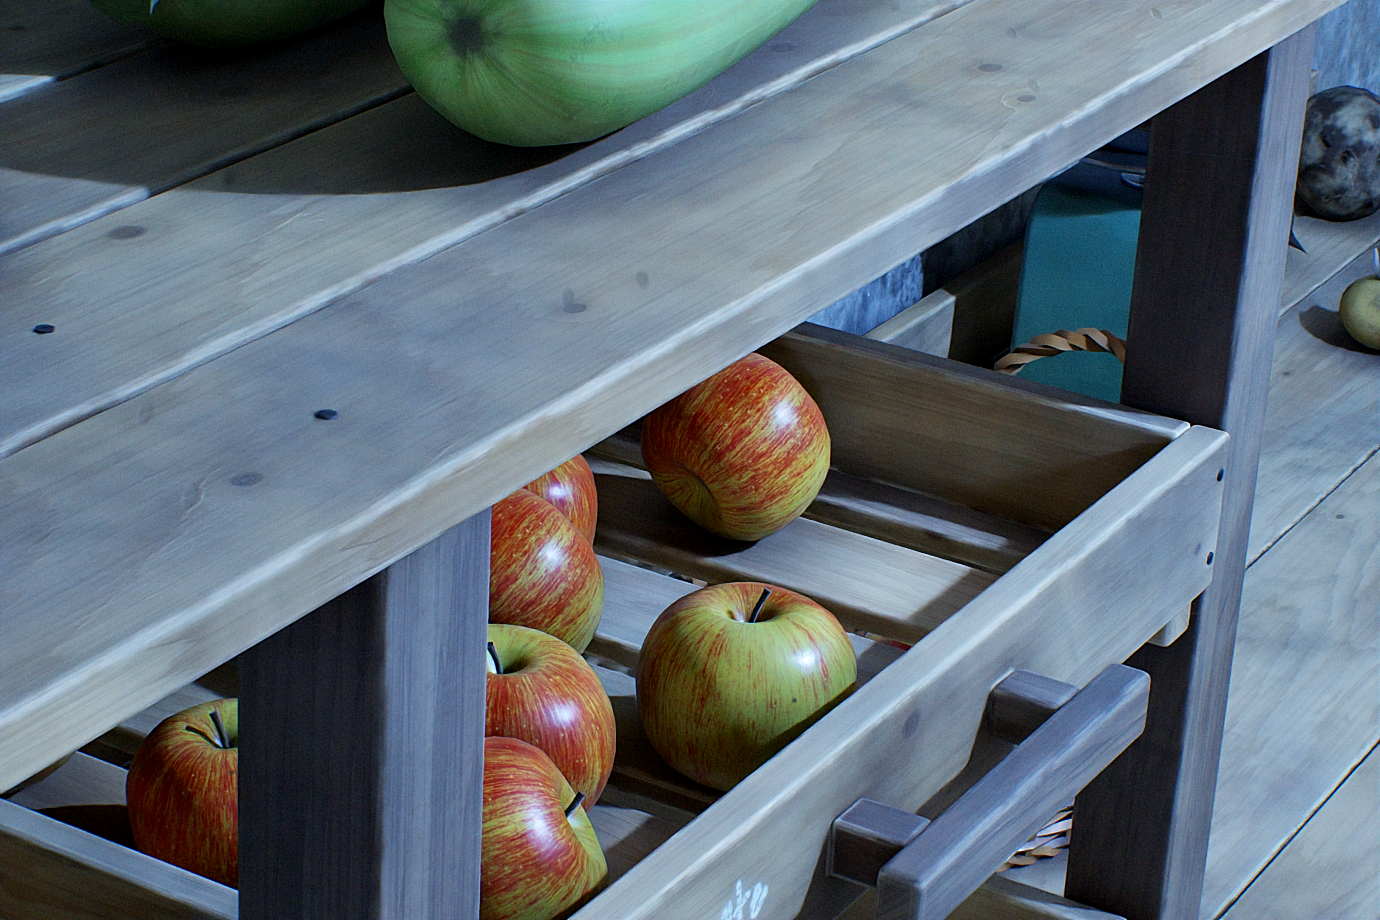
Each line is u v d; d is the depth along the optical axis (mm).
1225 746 1865
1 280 864
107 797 1069
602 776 1052
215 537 730
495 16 917
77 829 948
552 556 1114
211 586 707
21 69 1028
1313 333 2461
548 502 1133
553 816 953
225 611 707
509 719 1028
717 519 1253
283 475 761
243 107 1005
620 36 929
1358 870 1747
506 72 923
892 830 1017
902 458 1321
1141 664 1317
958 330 2314
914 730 1061
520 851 942
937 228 974
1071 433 1277
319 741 799
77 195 926
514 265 894
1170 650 1308
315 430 786
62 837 943
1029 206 2442
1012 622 1111
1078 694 1102
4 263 875
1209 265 1245
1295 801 1811
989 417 1294
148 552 721
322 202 931
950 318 2297
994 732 1113
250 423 788
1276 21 1180
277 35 1047
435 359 830
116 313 847
